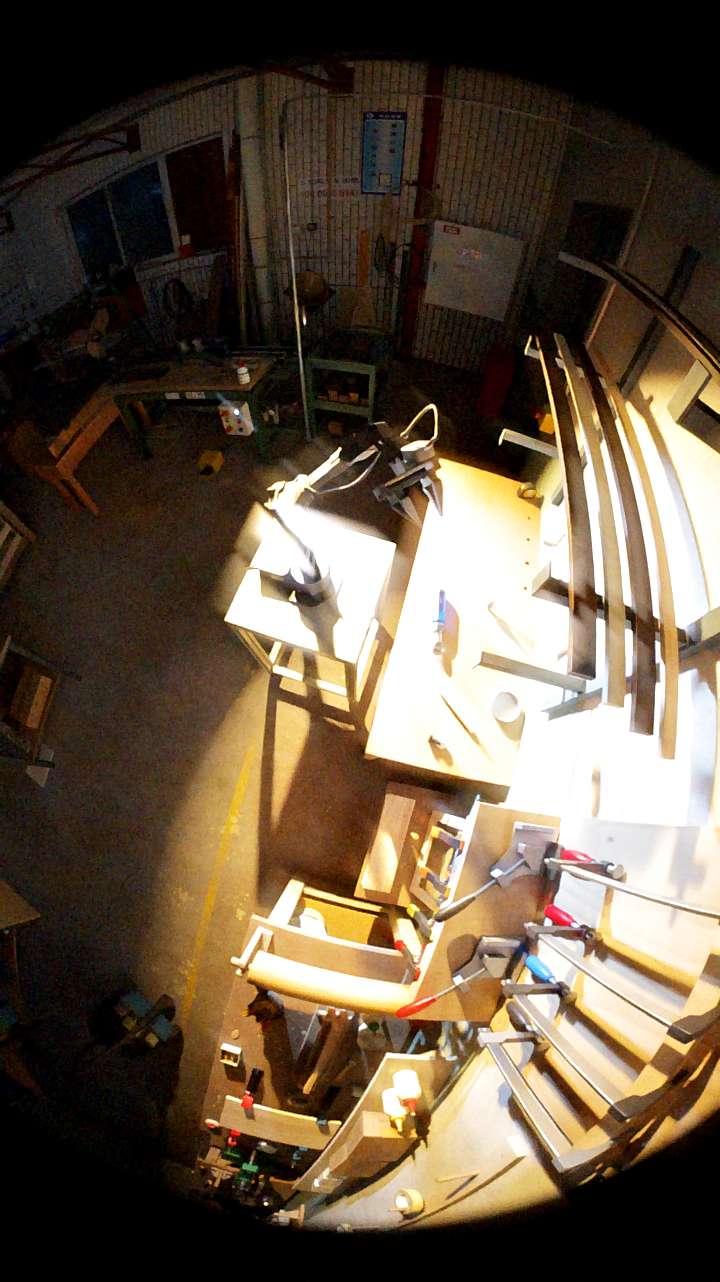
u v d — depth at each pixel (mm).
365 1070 663
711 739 337
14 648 1321
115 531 2282
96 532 2283
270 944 859
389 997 654
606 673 386
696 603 427
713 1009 83
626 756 529
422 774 1811
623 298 586
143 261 2052
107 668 1943
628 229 393
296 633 1225
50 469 1759
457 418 2731
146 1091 798
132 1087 784
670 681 379
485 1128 199
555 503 1138
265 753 1826
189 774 1768
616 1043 181
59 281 1881
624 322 618
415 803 1413
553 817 644
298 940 870
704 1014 84
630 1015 203
